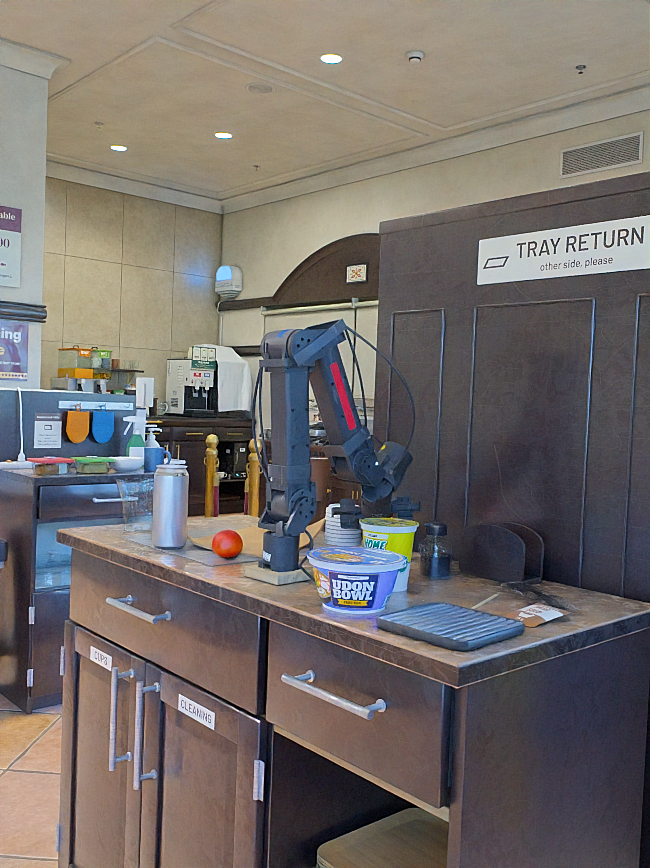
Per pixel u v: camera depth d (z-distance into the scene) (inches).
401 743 41.23
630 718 49.81
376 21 174.50
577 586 56.05
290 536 53.22
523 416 59.46
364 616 45.39
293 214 309.46
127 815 61.97
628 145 209.51
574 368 56.40
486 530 56.53
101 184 306.81
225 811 52.62
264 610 48.44
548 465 57.90
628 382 53.47
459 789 39.38
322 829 53.34
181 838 56.47
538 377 58.54
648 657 50.90
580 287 56.08
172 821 57.34
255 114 234.77
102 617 65.20
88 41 190.27
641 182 52.83
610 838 49.01
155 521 62.23
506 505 60.54
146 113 237.61
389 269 69.46
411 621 42.74
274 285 317.90
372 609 46.13
